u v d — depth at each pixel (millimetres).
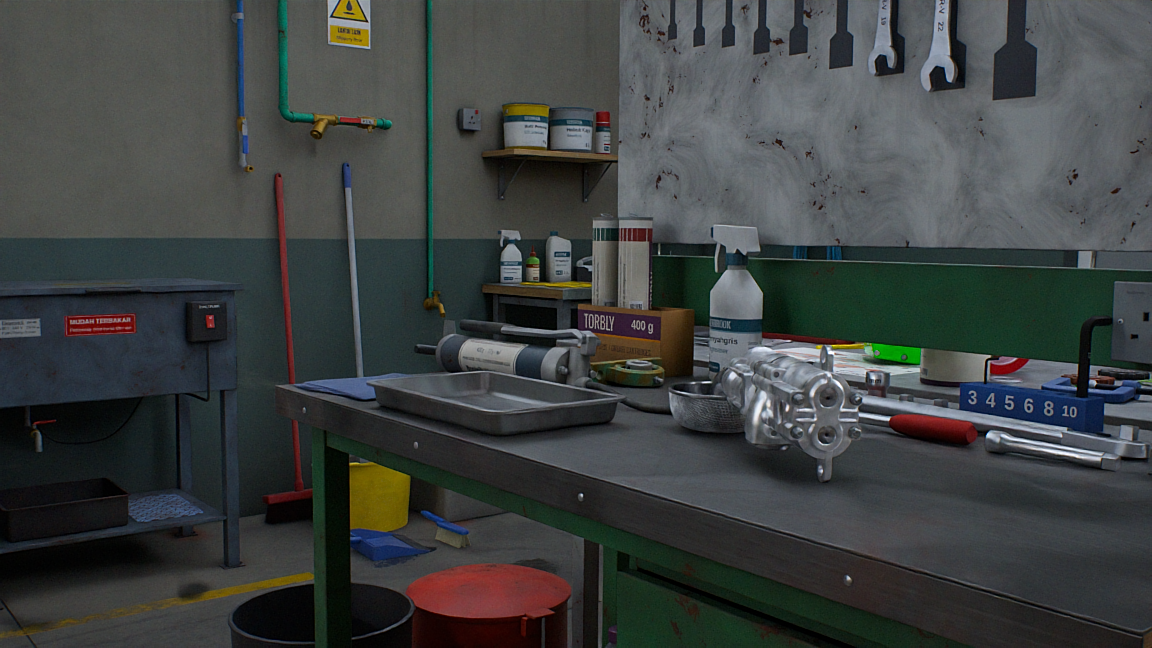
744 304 1548
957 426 1123
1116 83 1192
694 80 1706
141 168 3838
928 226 1388
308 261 4245
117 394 3266
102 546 3752
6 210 3585
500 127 4738
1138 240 1181
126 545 3767
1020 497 910
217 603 3188
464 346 1623
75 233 3721
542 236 4916
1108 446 1075
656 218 1791
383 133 4400
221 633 2949
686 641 959
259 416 4169
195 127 3942
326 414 1412
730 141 1652
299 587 1923
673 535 899
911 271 1435
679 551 960
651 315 1665
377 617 1928
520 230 4841
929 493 922
